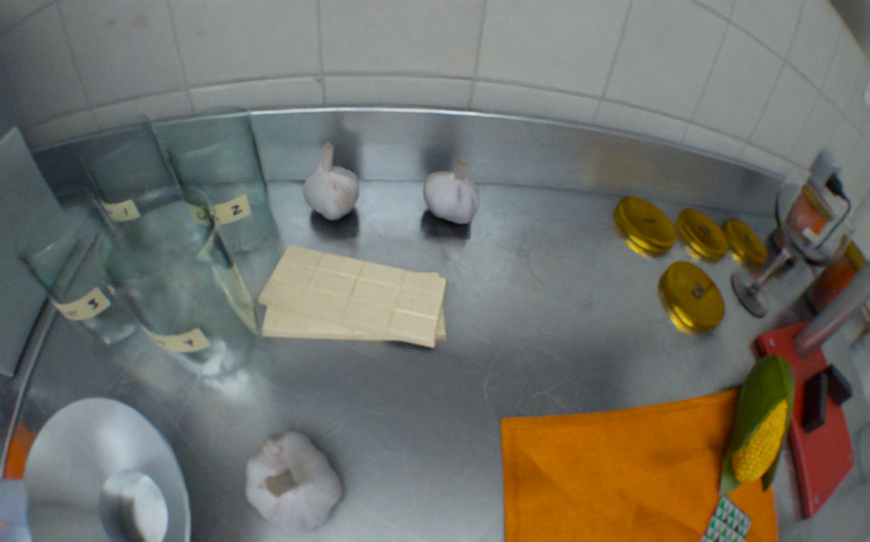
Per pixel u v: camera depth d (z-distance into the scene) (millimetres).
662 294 308
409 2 266
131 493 173
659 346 269
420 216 365
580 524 176
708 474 183
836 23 136
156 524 163
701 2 218
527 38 288
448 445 220
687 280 308
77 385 218
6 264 204
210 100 328
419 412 235
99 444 159
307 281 289
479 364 261
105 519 143
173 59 286
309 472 169
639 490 186
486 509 190
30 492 108
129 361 241
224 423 220
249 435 216
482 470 208
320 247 333
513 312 292
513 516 185
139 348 250
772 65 242
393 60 310
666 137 359
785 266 347
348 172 344
